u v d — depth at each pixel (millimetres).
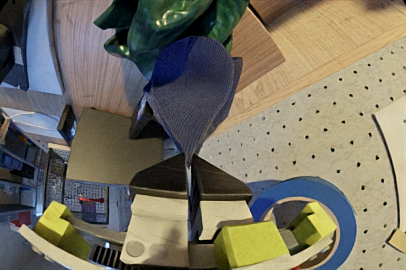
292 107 147
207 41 93
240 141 209
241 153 204
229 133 231
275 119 166
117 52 91
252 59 157
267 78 181
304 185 86
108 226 2523
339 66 92
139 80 173
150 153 253
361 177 70
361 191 67
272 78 174
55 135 255
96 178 170
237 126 219
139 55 90
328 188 70
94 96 177
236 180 69
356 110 80
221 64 115
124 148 221
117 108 223
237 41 130
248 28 112
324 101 113
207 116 111
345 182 84
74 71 117
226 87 127
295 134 141
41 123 183
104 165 187
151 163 248
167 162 80
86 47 95
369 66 60
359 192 69
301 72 136
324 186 72
